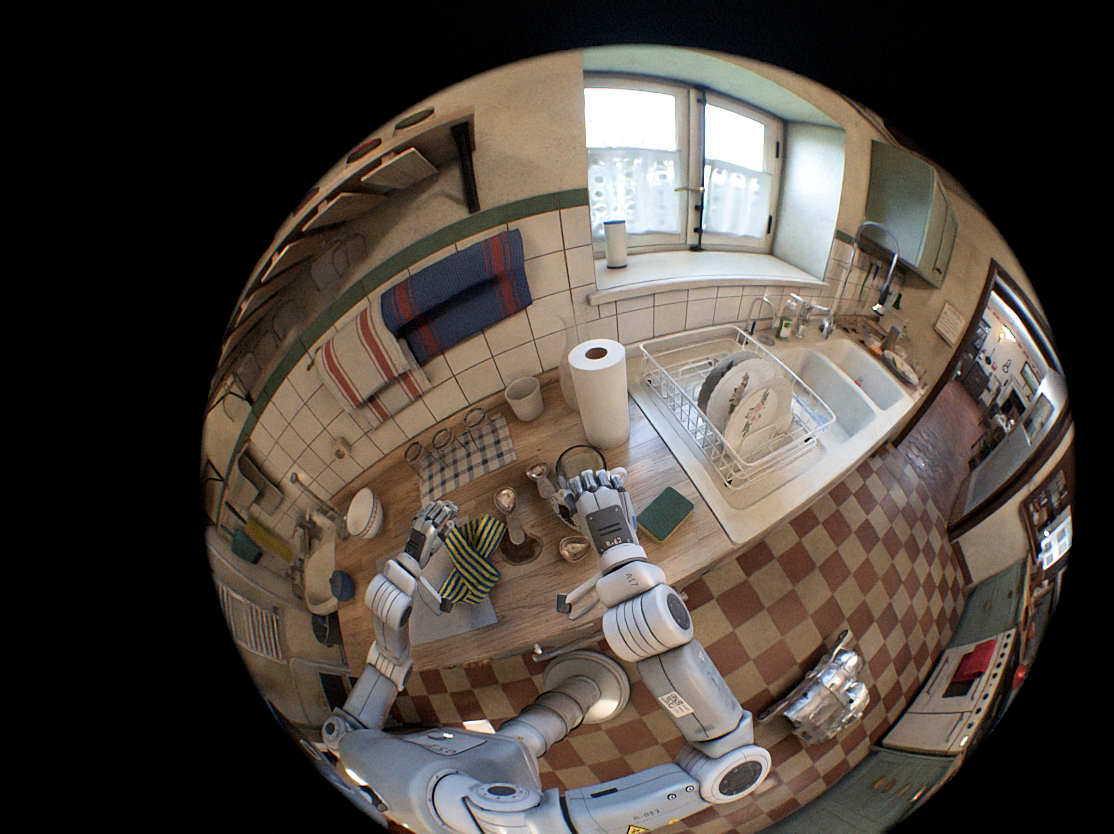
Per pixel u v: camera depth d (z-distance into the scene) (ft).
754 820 1.431
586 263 1.690
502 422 2.275
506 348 1.991
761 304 2.751
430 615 1.426
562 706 1.879
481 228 1.056
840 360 3.542
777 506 1.853
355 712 0.335
